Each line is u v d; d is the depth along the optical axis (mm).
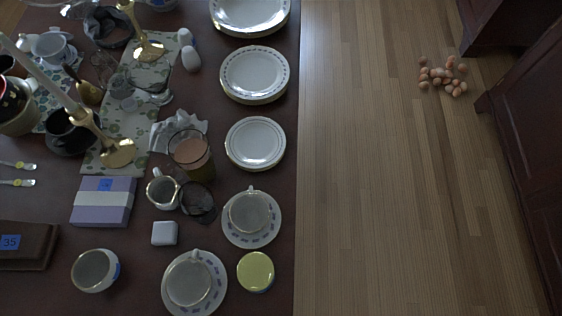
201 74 926
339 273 1399
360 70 1907
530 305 1338
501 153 1656
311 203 1541
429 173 1608
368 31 2050
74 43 983
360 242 1458
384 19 2098
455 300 1349
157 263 693
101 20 1021
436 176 1601
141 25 1017
